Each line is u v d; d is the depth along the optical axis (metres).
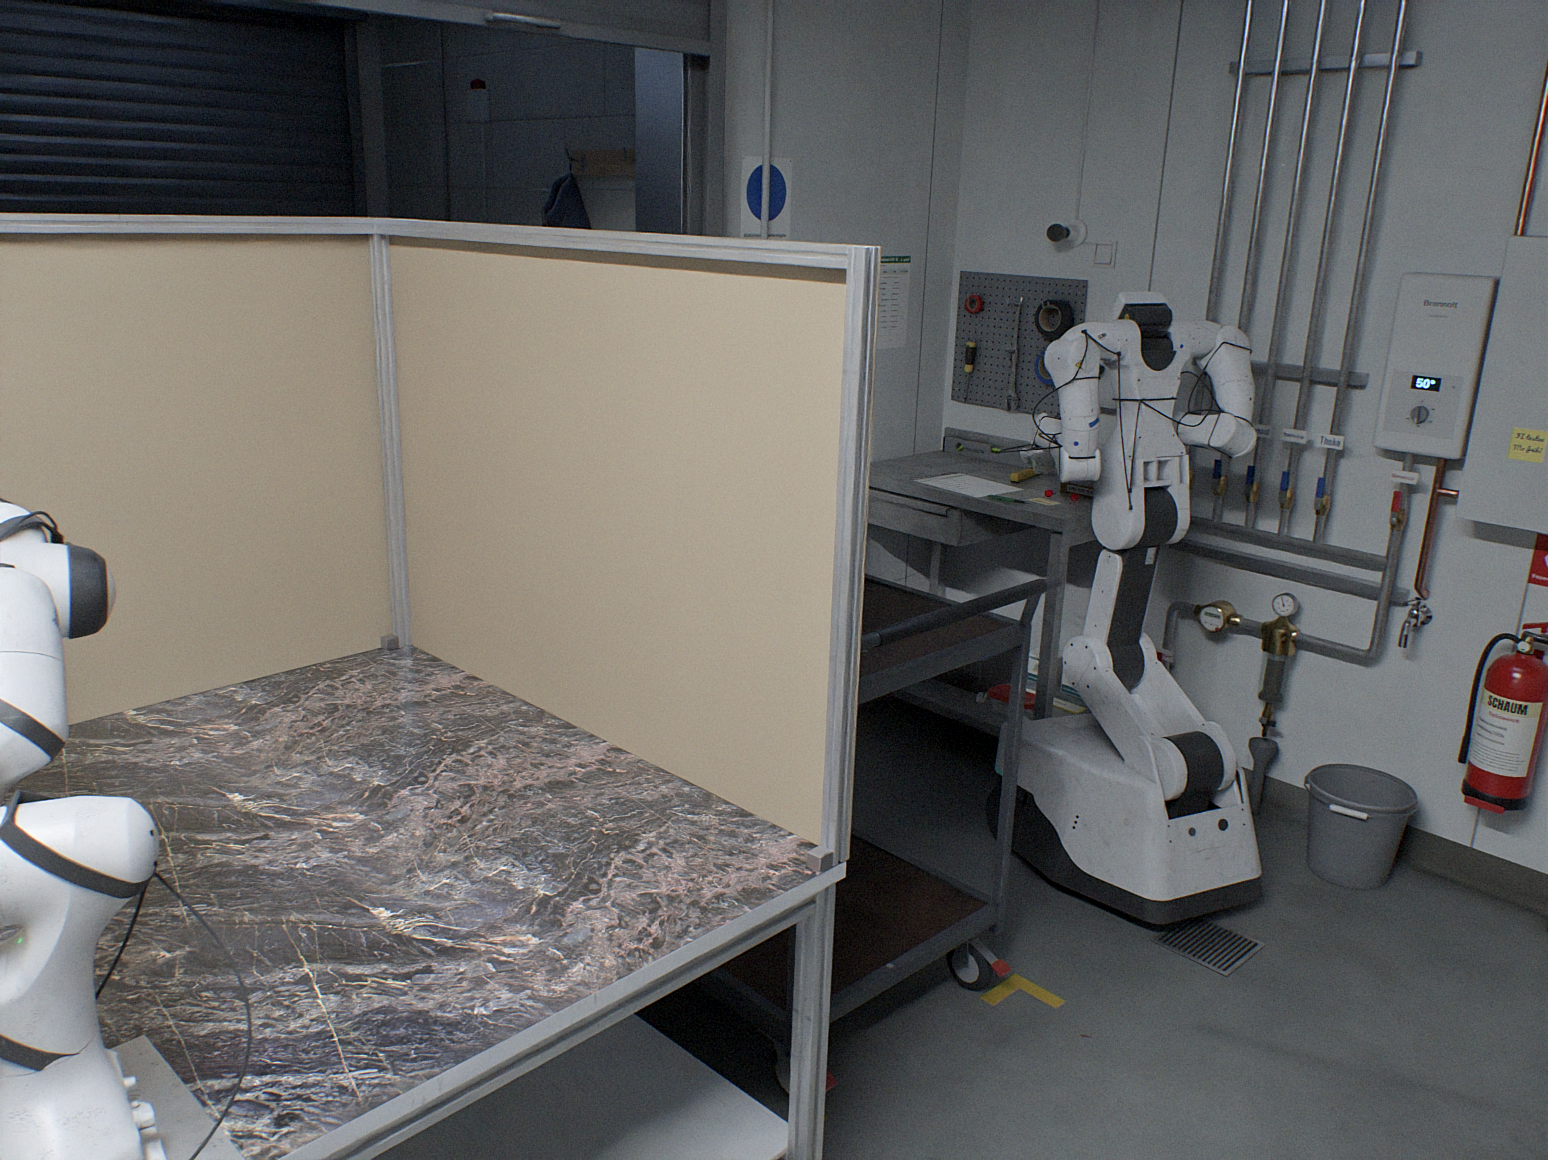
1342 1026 2.769
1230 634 3.764
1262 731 3.663
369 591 2.673
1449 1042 2.726
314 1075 1.404
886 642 2.151
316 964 1.605
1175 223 3.659
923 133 4.011
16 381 2.106
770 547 1.887
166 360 2.271
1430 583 3.319
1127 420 3.143
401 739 2.271
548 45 4.559
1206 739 3.117
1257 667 3.720
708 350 1.903
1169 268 3.698
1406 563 3.355
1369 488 3.390
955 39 4.014
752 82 3.482
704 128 3.392
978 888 3.288
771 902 1.785
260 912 1.717
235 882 1.789
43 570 1.323
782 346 1.792
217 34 4.971
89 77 4.698
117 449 2.245
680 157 3.374
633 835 1.953
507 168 4.891
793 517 1.841
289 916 1.709
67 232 2.085
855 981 2.529
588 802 2.055
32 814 1.155
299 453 2.492
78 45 4.647
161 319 2.249
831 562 1.804
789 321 1.774
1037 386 4.082
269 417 2.432
